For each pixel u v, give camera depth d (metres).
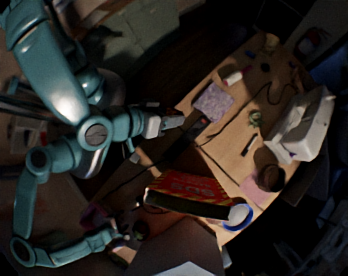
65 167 0.359
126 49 1.105
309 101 0.373
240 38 1.419
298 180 0.539
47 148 0.306
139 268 0.349
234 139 0.624
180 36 1.506
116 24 0.773
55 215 0.848
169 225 0.620
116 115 0.209
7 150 0.600
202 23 1.502
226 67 0.658
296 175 0.578
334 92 1.142
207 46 1.457
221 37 1.449
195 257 0.297
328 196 0.492
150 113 0.263
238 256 1.168
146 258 0.414
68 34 0.174
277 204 1.192
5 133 0.537
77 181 1.514
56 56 0.088
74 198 1.310
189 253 0.302
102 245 0.281
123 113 0.217
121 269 0.904
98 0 0.630
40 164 0.252
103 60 0.998
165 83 1.470
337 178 0.517
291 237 1.073
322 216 0.665
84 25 0.658
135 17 0.837
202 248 0.367
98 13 0.654
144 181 0.656
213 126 0.641
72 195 1.317
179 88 1.445
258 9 1.433
